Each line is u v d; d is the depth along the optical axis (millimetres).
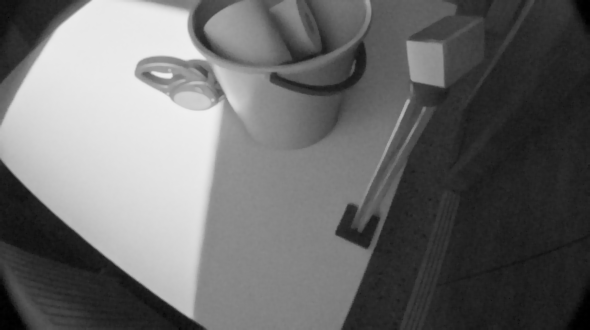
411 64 161
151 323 805
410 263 1163
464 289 847
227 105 631
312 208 501
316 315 414
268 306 423
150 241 481
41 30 1217
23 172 565
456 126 1507
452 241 1146
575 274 419
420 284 1114
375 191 331
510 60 1055
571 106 640
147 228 493
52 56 776
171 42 760
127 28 813
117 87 681
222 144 578
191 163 558
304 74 362
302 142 534
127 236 486
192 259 463
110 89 679
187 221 497
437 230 1223
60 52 782
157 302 1118
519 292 572
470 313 740
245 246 471
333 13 500
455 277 956
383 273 1149
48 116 646
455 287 918
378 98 624
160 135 597
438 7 801
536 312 482
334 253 460
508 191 841
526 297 538
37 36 1211
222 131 595
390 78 654
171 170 552
